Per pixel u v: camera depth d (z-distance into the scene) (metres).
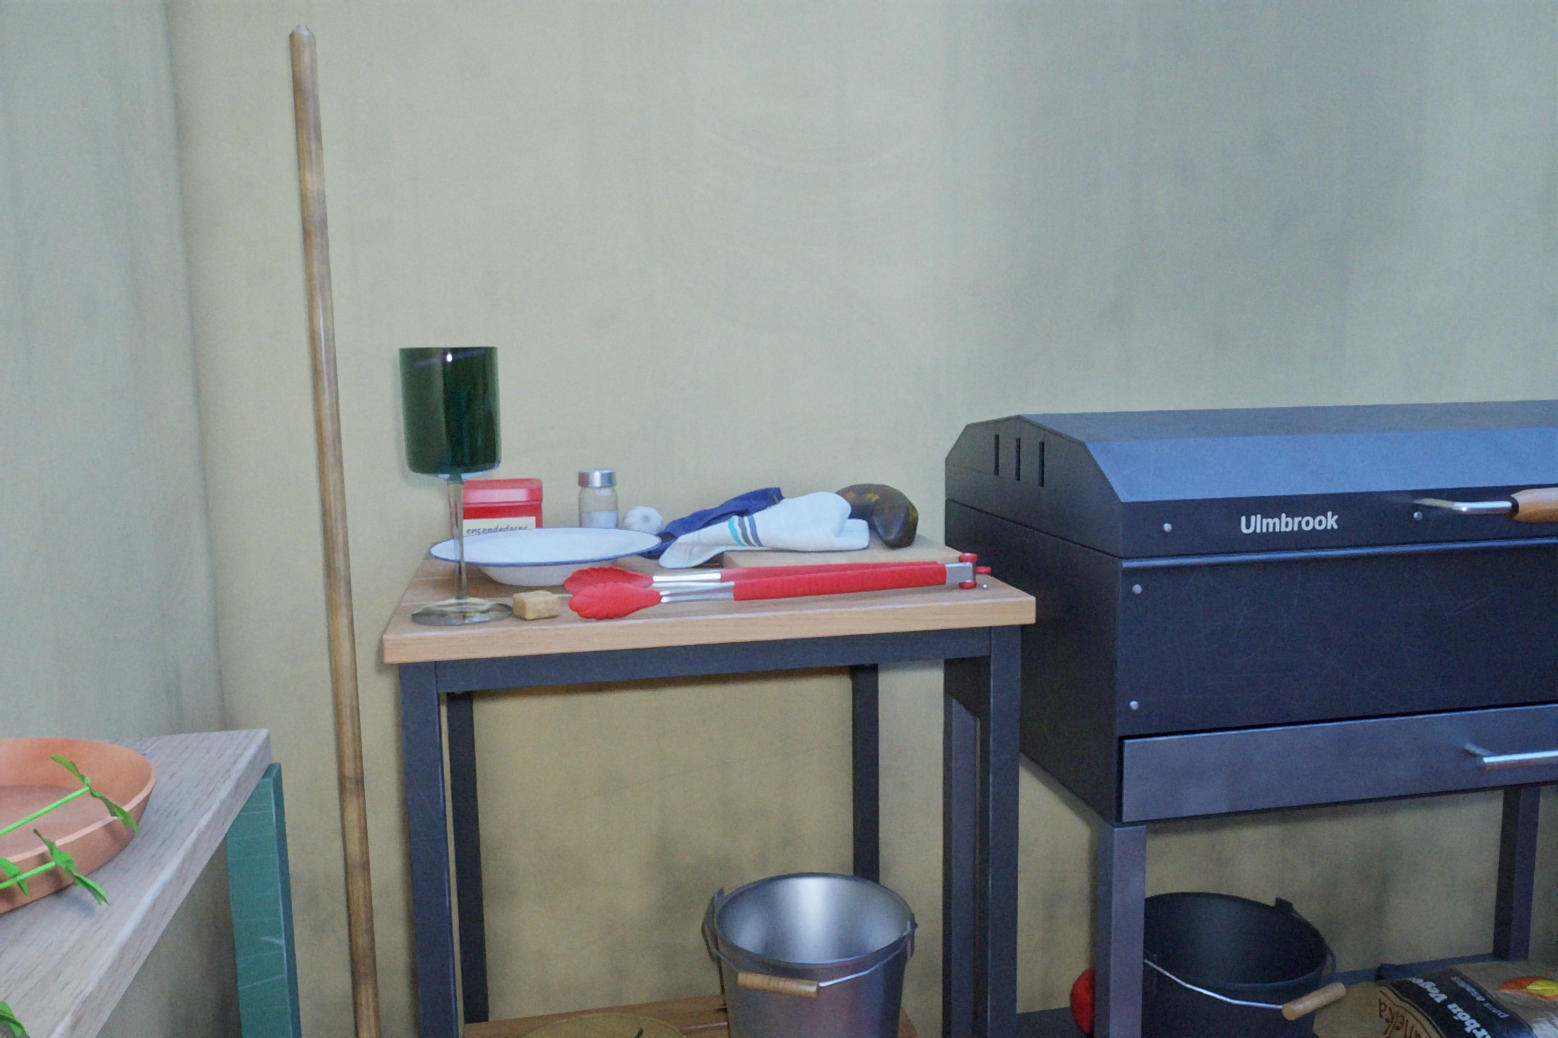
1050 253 1.536
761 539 1.197
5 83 0.883
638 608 0.997
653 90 1.415
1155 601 0.997
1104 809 1.034
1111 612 1.005
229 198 1.342
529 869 1.509
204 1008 1.279
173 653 1.226
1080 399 1.570
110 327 1.083
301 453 1.392
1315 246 1.606
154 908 0.447
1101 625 1.024
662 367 1.460
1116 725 1.006
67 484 0.967
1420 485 1.036
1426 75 1.605
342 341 1.385
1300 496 1.010
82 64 1.042
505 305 1.415
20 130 0.906
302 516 1.402
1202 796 1.025
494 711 1.475
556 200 1.410
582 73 1.397
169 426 1.246
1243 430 1.101
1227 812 1.038
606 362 1.446
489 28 1.372
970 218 1.509
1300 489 1.015
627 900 1.540
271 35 1.329
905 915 1.308
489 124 1.385
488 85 1.379
